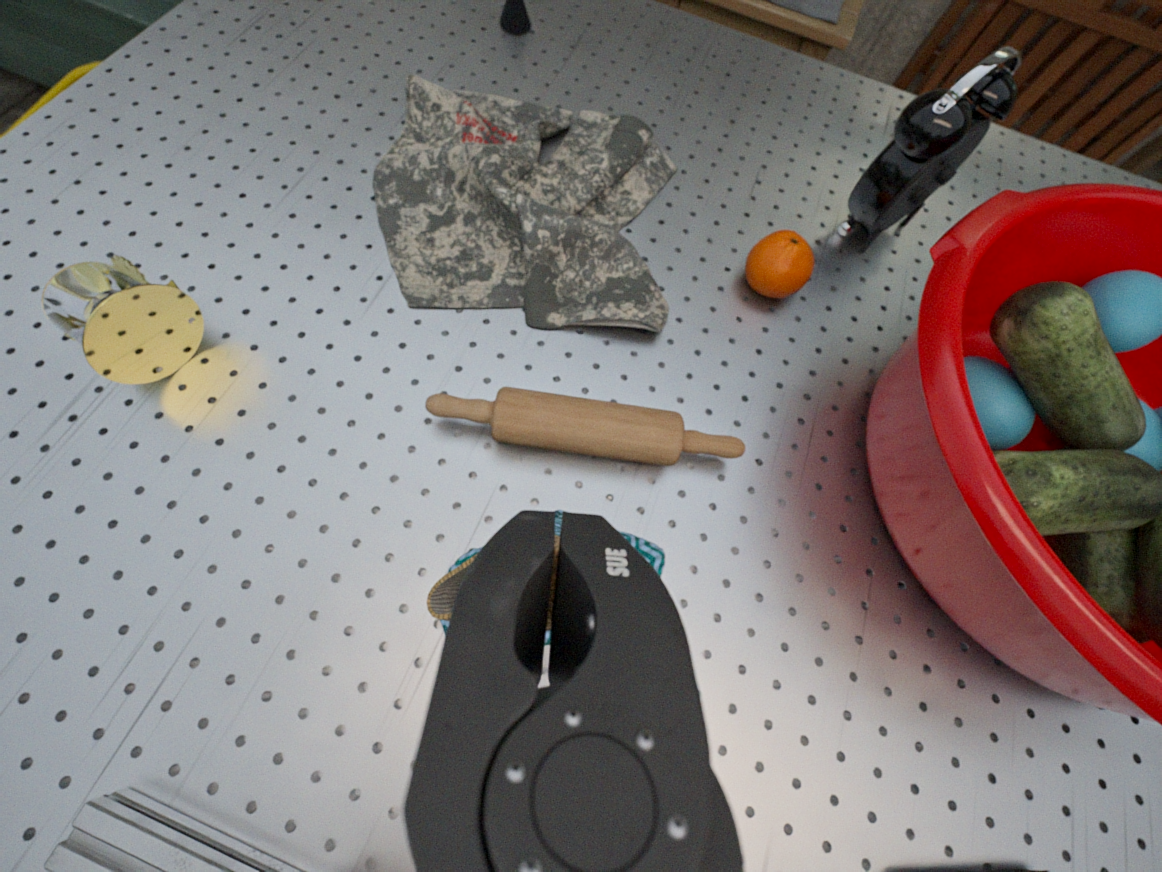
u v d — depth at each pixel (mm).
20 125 463
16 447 355
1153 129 984
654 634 134
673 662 128
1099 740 359
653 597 146
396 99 529
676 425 368
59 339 389
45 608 320
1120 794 344
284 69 526
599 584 149
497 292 444
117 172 454
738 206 518
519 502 377
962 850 321
